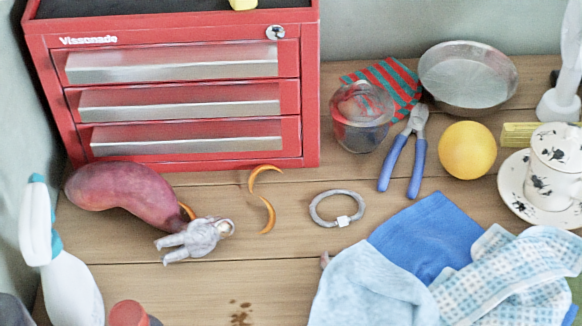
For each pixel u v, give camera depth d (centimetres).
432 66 112.5
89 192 90.3
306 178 99.7
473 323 81.9
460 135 93.9
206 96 87.2
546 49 115.5
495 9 109.3
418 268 88.3
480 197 96.8
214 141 91.2
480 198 96.7
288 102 91.3
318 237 93.1
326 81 112.6
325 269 88.1
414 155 102.0
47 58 84.5
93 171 90.8
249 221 95.0
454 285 84.7
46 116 95.3
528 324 79.8
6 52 81.9
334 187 98.5
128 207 91.2
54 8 84.1
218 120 93.3
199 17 80.9
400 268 88.3
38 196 71.0
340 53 115.0
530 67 113.9
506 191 93.8
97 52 83.4
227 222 90.6
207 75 82.9
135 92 88.0
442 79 110.6
